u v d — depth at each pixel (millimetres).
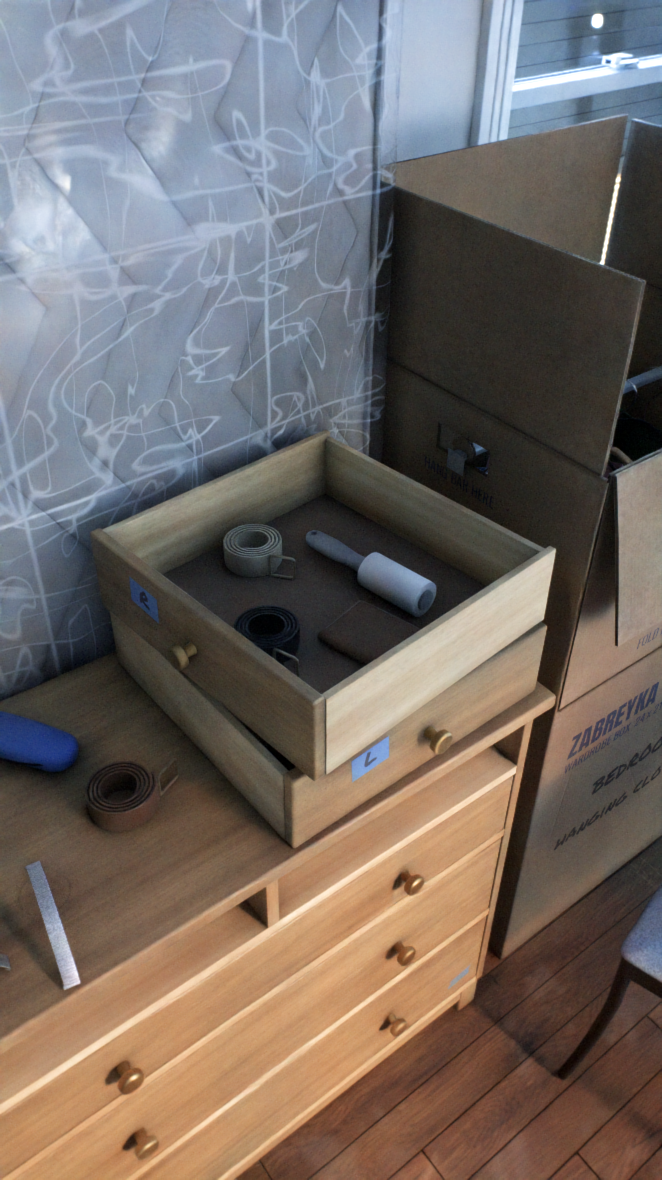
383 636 1248
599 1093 1790
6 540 1280
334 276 1409
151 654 1294
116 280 1194
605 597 1442
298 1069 1548
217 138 1185
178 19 1084
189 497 1349
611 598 1456
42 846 1168
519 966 1984
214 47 1122
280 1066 1499
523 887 1852
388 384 1572
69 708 1349
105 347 1229
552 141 1637
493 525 1306
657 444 1794
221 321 1316
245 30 1139
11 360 1161
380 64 1283
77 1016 1161
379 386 1594
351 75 1251
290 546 1437
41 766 1238
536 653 1331
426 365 1478
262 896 1226
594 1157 1705
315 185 1301
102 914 1097
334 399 1528
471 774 1464
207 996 1247
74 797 1227
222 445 1426
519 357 1316
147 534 1325
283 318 1382
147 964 1215
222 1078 1394
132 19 1053
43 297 1149
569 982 1959
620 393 1203
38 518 1299
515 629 1273
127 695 1371
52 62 1032
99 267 1172
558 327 1241
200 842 1176
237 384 1396
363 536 1459
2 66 998
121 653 1394
